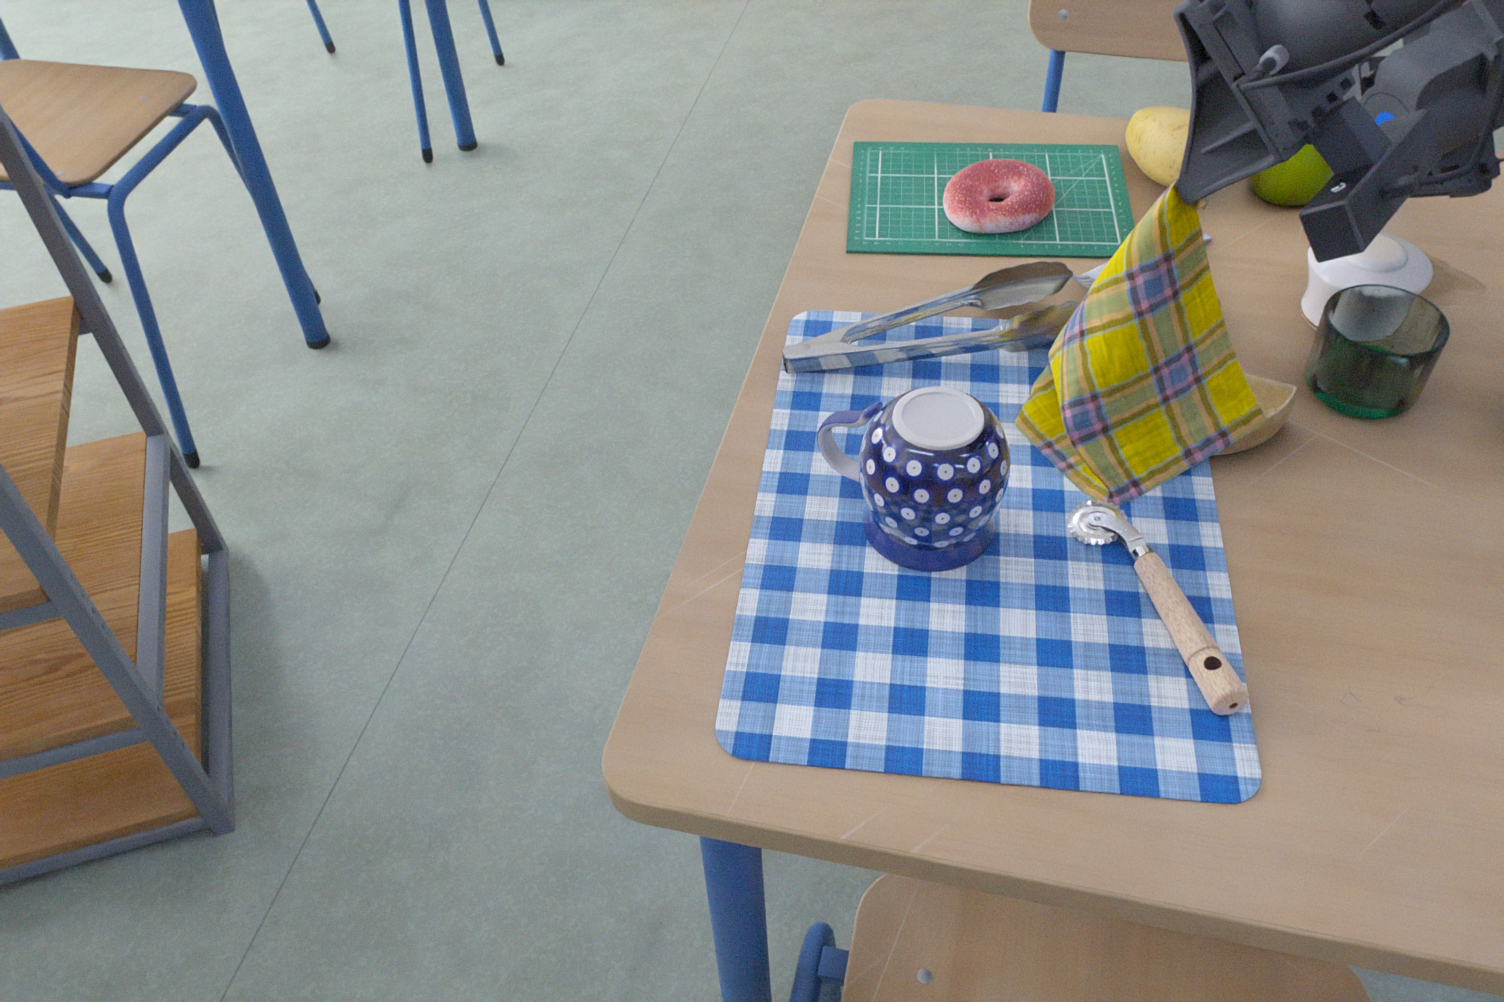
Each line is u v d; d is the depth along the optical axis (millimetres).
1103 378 812
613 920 1446
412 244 2416
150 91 1908
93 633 1252
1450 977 619
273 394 2119
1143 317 786
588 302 2269
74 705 1368
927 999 907
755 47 2934
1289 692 721
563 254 2376
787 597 781
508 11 3111
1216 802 673
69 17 3172
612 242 2398
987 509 756
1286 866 646
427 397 2100
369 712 1660
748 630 764
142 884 1498
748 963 911
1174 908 634
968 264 1020
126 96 1900
